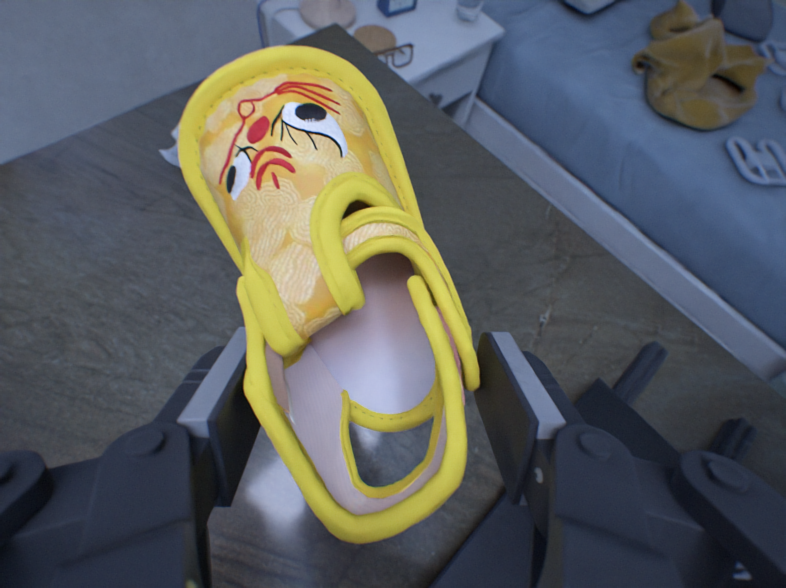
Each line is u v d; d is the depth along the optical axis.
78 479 0.062
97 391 0.375
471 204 0.527
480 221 0.517
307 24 0.878
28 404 0.363
